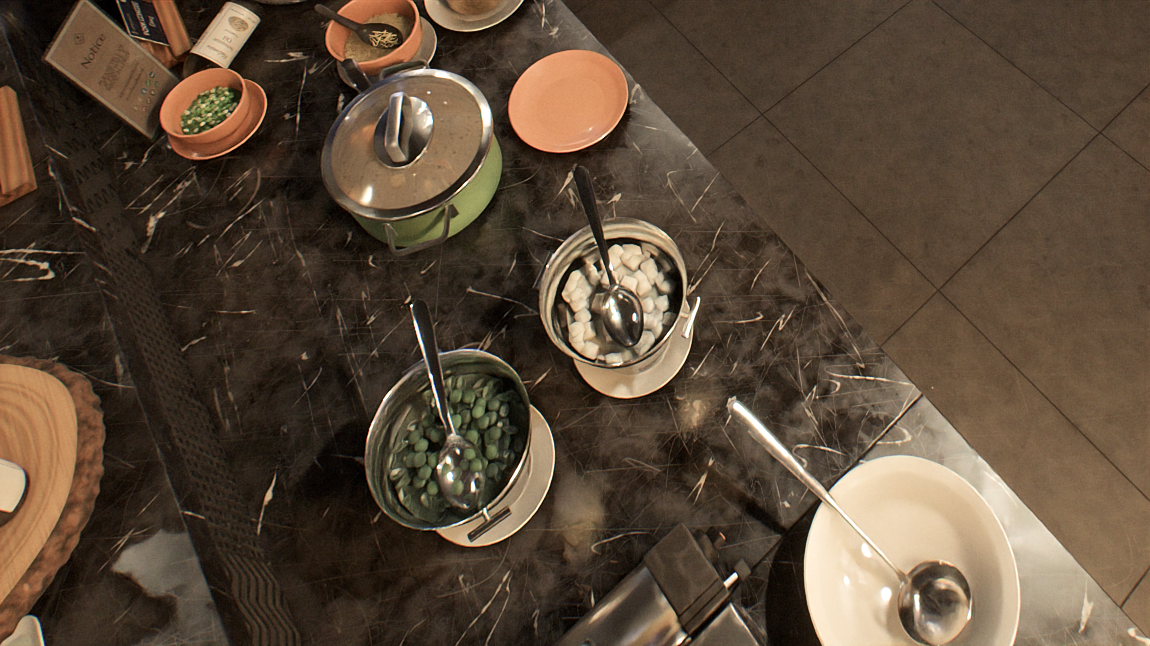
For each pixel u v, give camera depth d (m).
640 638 0.844
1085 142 2.142
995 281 1.931
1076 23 2.372
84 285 0.941
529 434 0.884
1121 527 1.632
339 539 0.976
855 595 0.908
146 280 1.143
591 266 1.038
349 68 1.219
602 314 0.977
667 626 0.853
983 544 0.900
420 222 1.131
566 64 1.355
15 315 0.922
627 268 1.045
